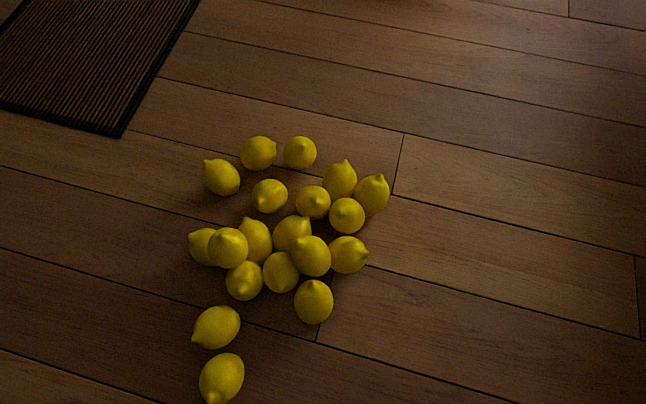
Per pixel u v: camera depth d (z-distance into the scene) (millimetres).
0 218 672
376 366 568
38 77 801
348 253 573
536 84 795
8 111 771
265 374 564
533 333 587
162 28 861
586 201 681
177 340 585
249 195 689
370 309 603
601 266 632
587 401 548
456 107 771
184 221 668
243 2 904
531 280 622
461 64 819
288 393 554
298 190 693
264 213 674
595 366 567
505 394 552
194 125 755
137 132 751
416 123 755
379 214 673
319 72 812
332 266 593
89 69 810
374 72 811
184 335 588
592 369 565
